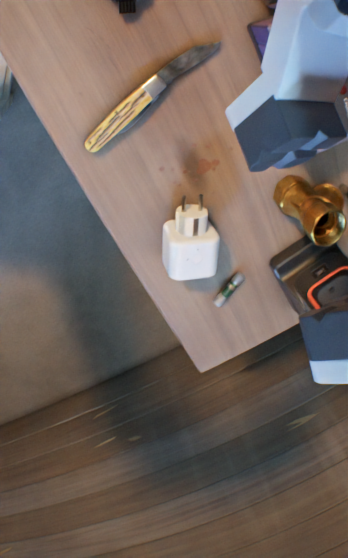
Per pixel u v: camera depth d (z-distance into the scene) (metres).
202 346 0.616
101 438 1.636
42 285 1.525
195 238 0.448
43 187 1.318
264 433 1.364
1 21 0.318
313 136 0.072
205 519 1.196
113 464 1.512
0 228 1.358
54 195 1.344
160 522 1.246
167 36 0.367
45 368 1.762
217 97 0.416
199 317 0.582
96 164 0.429
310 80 0.069
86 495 1.442
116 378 1.862
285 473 1.212
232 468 1.311
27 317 1.589
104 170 0.435
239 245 0.529
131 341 1.780
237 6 0.360
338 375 0.072
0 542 1.361
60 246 1.454
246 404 1.488
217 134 0.440
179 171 0.455
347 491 1.064
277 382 1.504
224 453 1.370
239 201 0.493
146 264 0.513
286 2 0.057
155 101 0.405
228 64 0.397
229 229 0.512
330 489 1.097
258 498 1.183
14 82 1.102
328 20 0.052
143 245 0.497
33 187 1.309
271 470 1.243
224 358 0.644
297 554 0.973
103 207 0.458
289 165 0.089
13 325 1.595
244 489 1.230
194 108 0.418
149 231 0.489
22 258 1.443
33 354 1.702
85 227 1.437
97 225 1.443
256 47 0.377
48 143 1.241
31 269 1.476
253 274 0.561
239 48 0.388
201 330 0.597
